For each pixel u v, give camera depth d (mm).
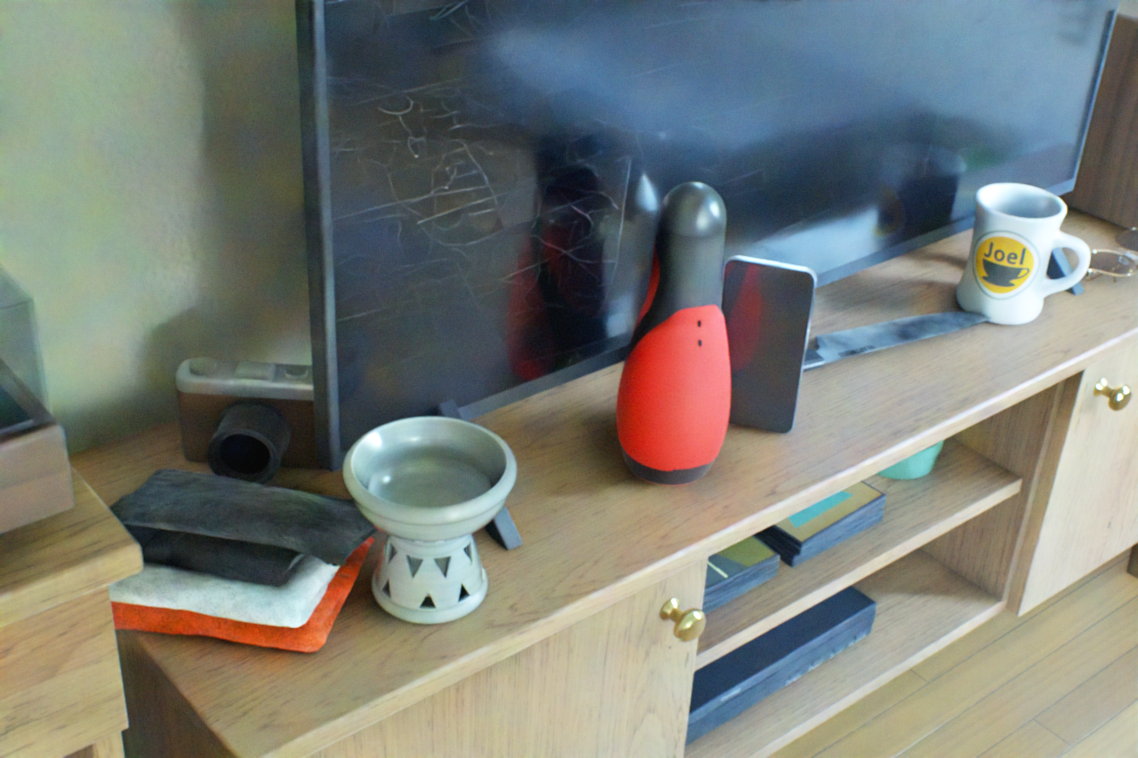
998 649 1886
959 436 1678
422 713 1082
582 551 1174
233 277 1310
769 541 1483
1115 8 1572
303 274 1357
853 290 1576
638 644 1225
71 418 1268
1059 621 1939
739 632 1383
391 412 1157
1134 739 1762
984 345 1489
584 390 1378
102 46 1139
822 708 1540
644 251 1263
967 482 1610
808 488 1263
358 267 1072
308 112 999
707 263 1157
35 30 1100
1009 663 1865
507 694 1139
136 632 1069
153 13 1153
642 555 1174
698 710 1462
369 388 1131
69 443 1277
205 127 1226
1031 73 1522
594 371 1292
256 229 1303
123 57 1154
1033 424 1591
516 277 1179
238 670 1040
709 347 1190
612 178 1199
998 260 1496
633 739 1285
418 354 1148
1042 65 1529
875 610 1678
